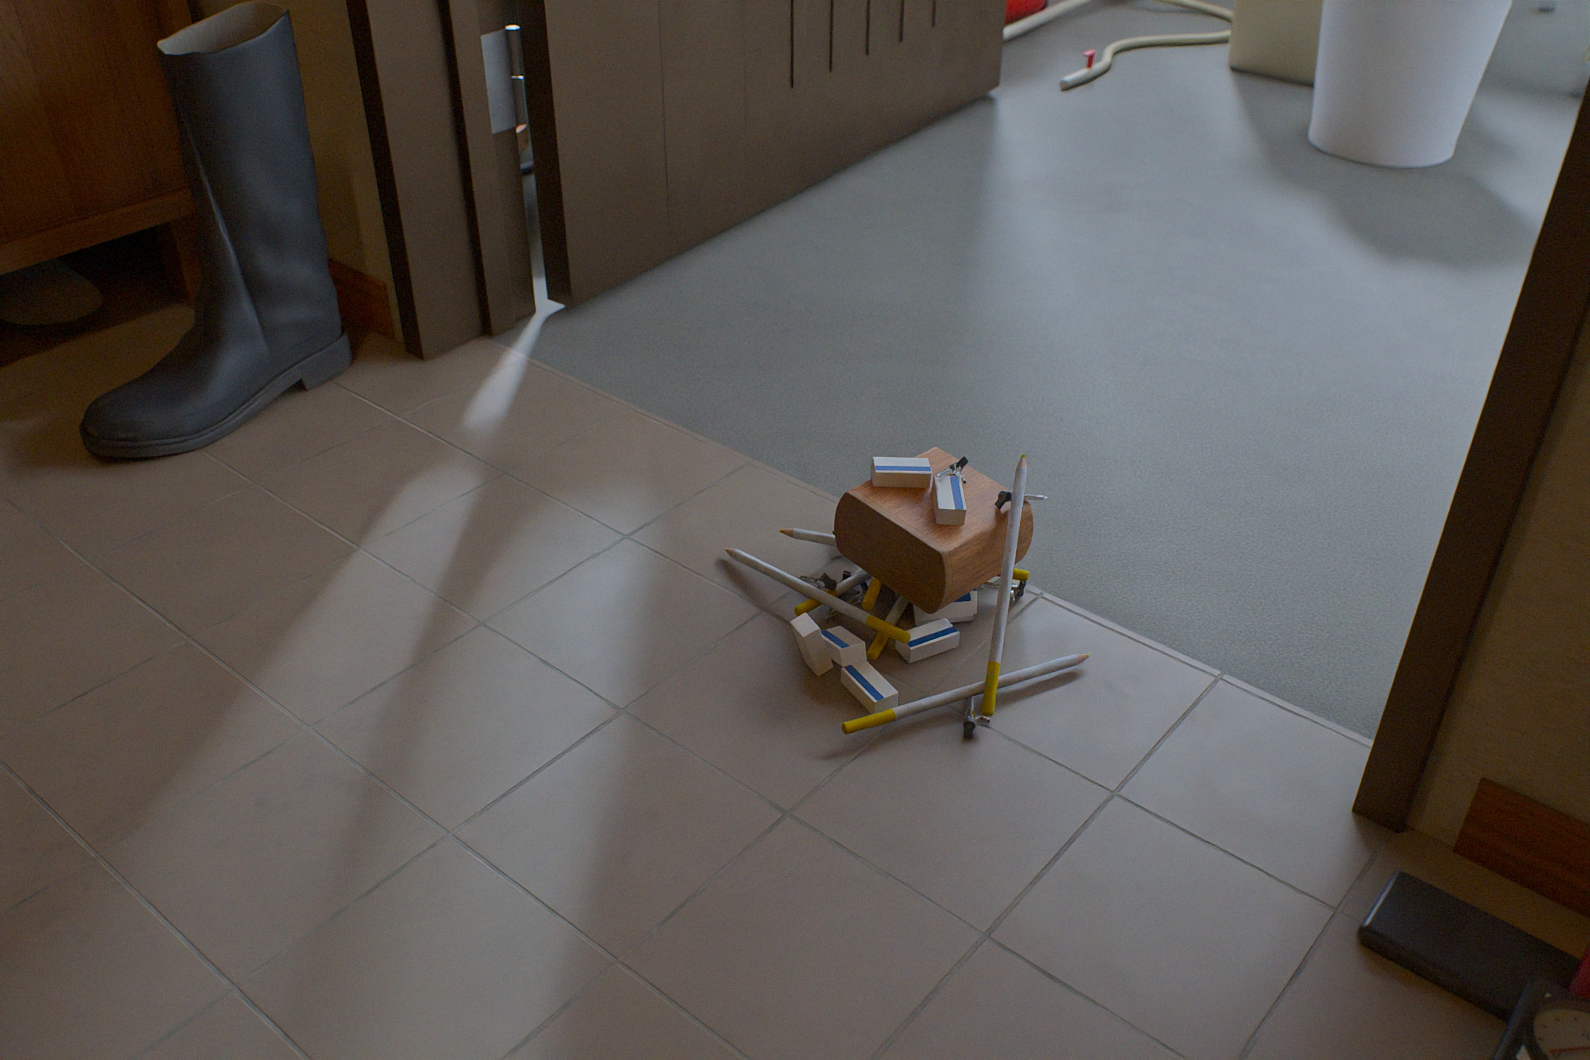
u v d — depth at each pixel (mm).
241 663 1010
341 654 1020
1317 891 844
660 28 1433
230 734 949
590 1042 754
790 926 819
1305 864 861
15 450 1249
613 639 1036
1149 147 1922
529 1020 765
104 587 1084
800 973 792
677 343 1429
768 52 1598
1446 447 1272
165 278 1549
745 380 1366
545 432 1281
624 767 926
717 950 805
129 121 1376
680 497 1194
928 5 1855
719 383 1360
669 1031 760
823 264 1593
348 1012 769
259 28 1233
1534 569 762
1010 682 985
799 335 1446
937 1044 755
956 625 1053
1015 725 963
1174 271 1585
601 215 1454
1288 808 900
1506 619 785
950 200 1756
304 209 1272
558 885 843
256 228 1240
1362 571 1114
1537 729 803
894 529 1010
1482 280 1571
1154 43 2321
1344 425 1303
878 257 1610
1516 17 2495
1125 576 1106
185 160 1202
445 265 1369
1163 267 1593
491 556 1121
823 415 1311
